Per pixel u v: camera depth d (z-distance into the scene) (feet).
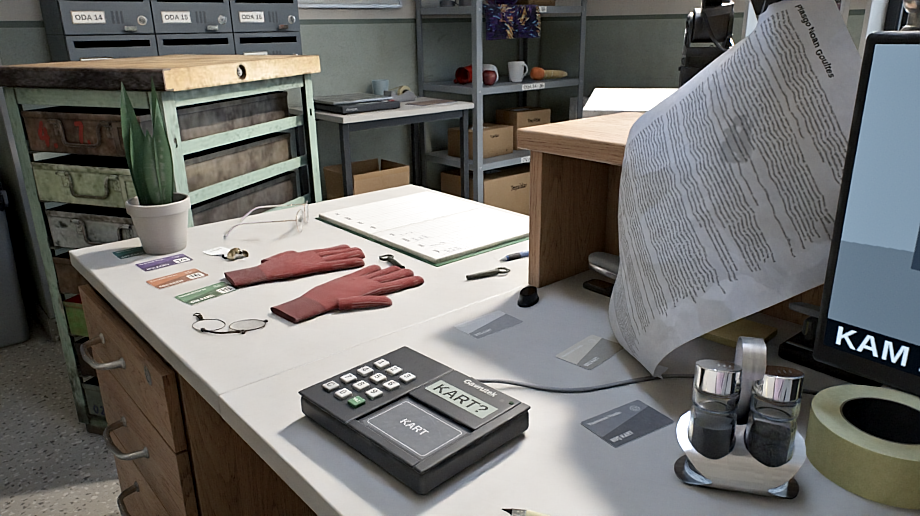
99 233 5.850
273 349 2.931
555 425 2.350
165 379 3.187
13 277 8.423
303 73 6.779
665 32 11.043
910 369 1.895
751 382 2.036
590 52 12.245
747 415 2.072
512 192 11.612
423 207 4.992
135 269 3.922
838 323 2.022
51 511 5.654
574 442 2.254
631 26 11.493
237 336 3.059
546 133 3.229
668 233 2.392
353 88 10.668
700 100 2.437
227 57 6.783
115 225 5.760
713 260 2.274
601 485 2.045
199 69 5.412
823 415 2.104
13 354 8.371
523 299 3.317
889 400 2.182
